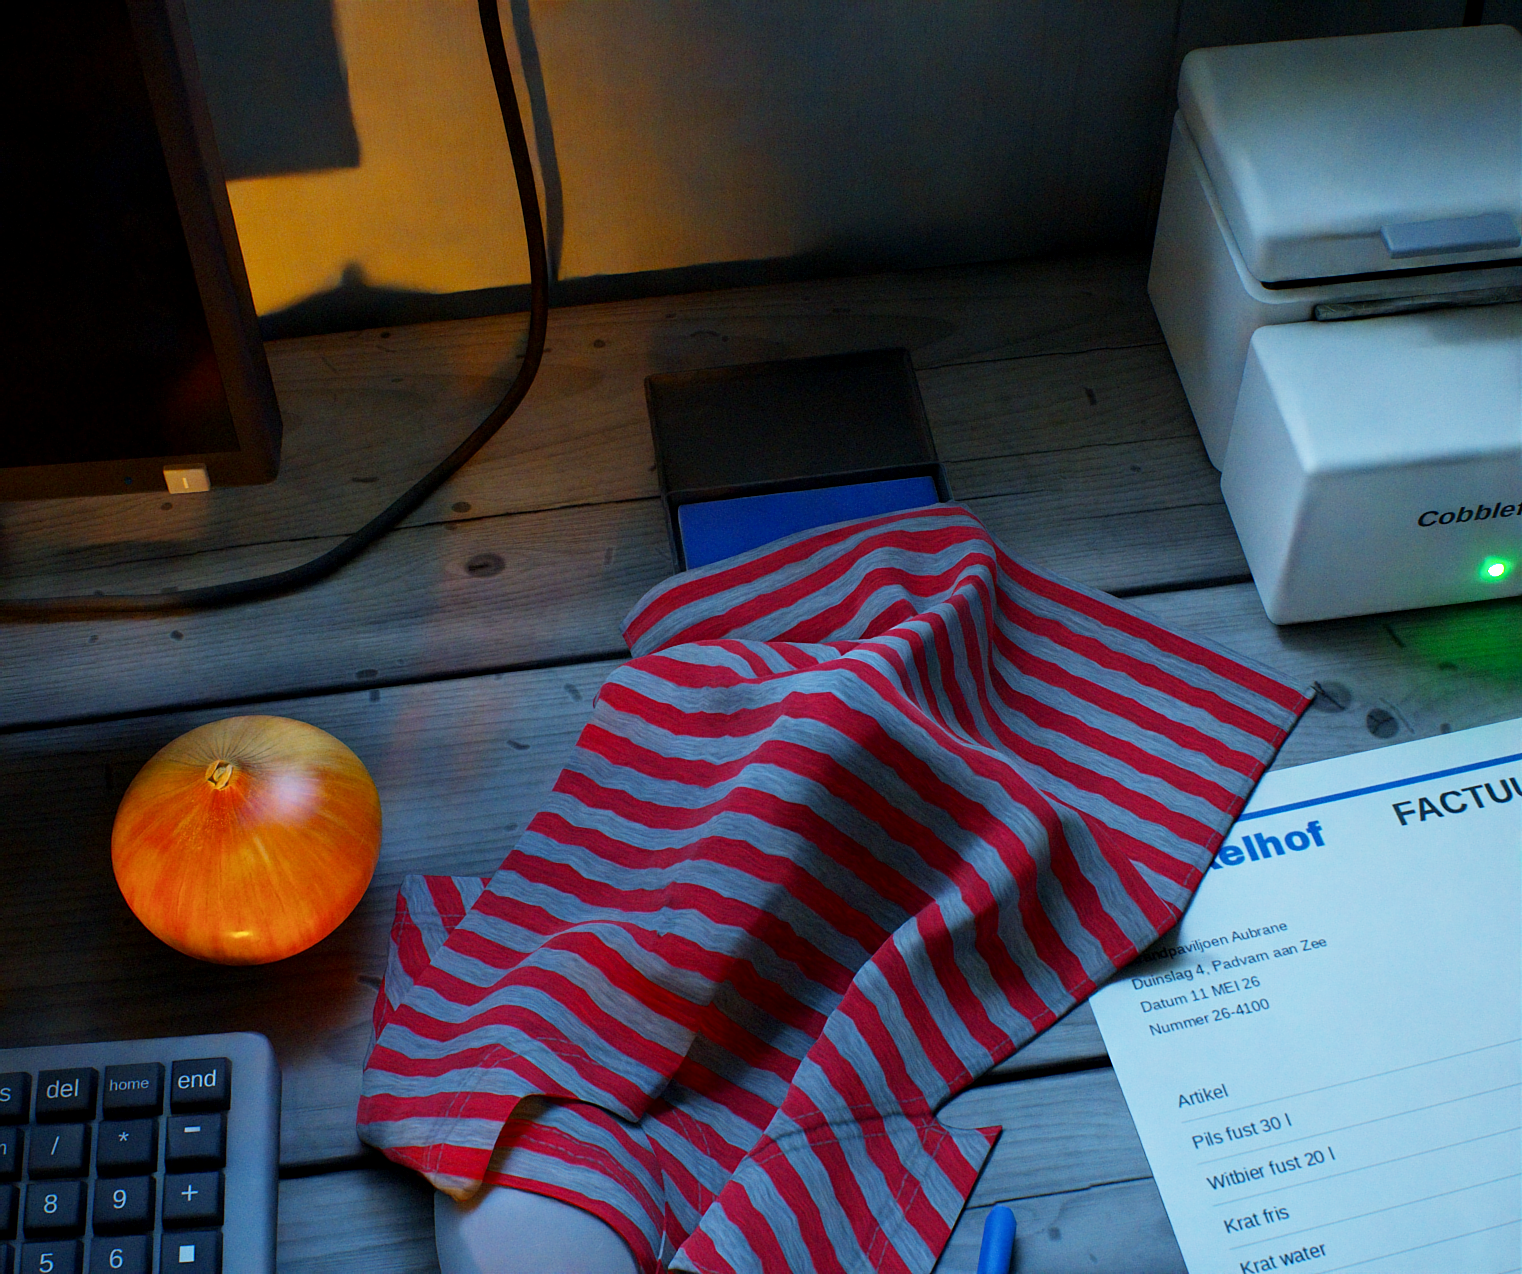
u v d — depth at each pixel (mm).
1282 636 834
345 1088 721
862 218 970
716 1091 716
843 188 955
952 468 891
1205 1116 710
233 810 715
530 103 898
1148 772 793
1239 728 804
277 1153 701
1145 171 972
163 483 744
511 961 735
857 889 743
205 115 654
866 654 738
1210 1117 709
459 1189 654
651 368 929
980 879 728
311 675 830
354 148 902
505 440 905
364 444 905
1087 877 744
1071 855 743
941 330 941
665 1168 687
